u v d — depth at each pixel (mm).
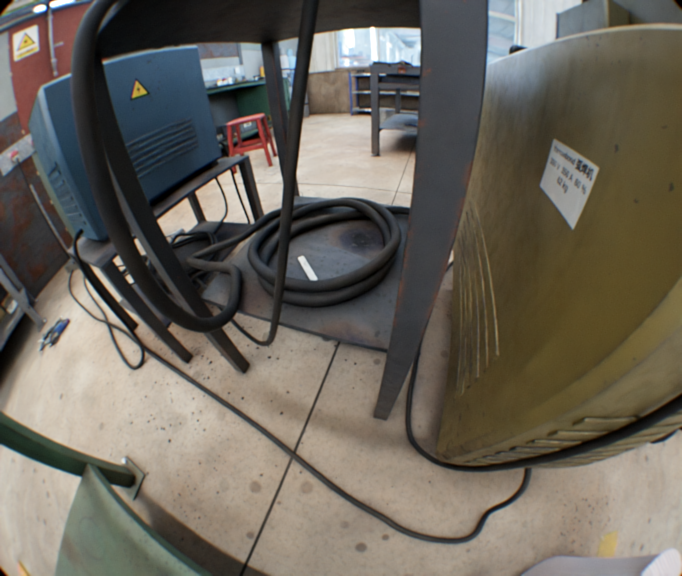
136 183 252
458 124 104
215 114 2446
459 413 327
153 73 332
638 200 62
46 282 1061
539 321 174
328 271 469
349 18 266
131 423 504
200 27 179
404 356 290
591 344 99
